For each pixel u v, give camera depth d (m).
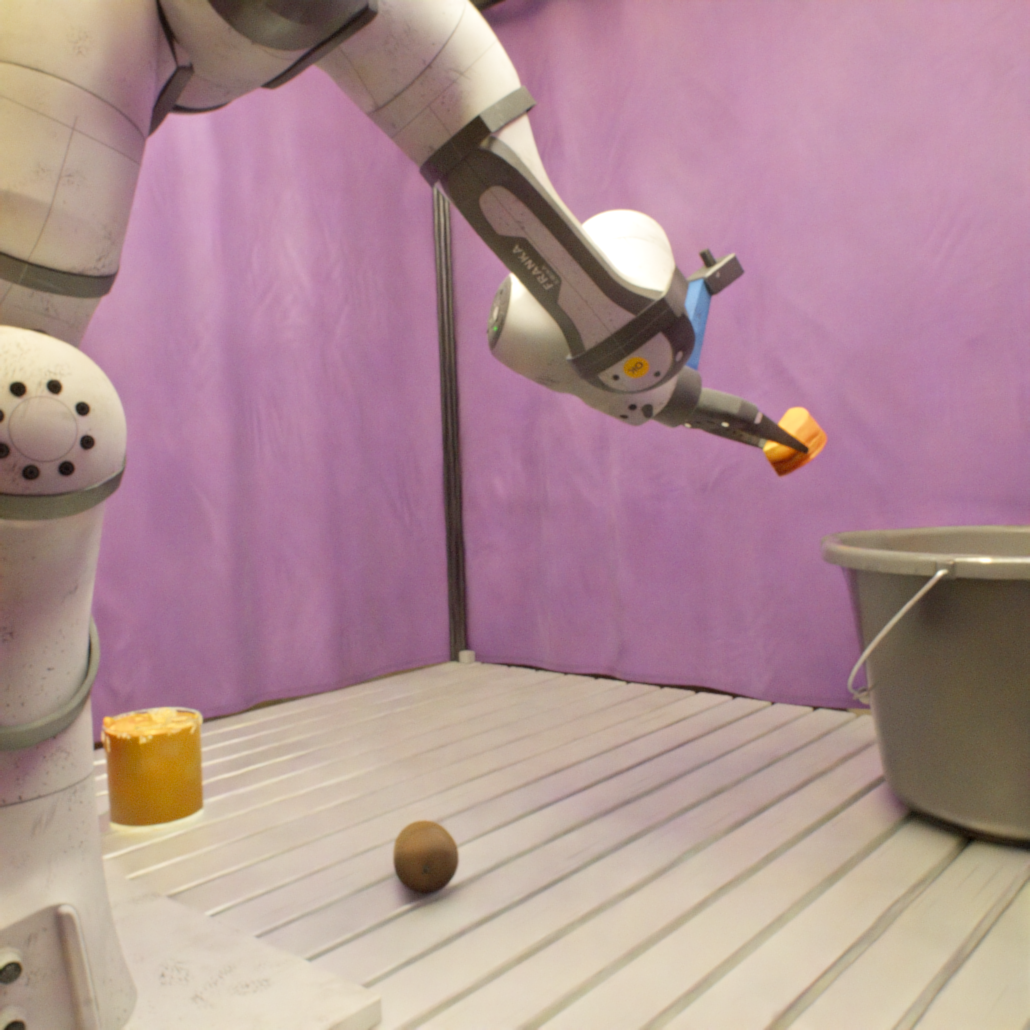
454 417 1.668
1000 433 1.149
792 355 1.300
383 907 0.757
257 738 1.247
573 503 1.548
